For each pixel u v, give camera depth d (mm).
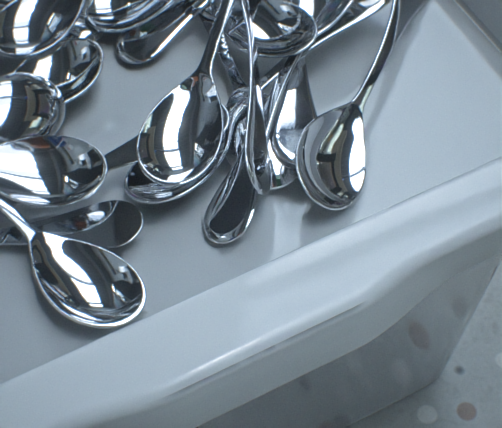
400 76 398
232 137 371
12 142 359
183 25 409
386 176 369
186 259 352
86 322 325
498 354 554
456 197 333
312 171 358
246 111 375
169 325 309
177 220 364
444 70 397
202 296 314
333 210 362
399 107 389
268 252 352
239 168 361
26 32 402
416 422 533
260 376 312
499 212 329
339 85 398
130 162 364
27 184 355
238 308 311
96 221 354
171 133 367
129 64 411
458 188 335
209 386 303
